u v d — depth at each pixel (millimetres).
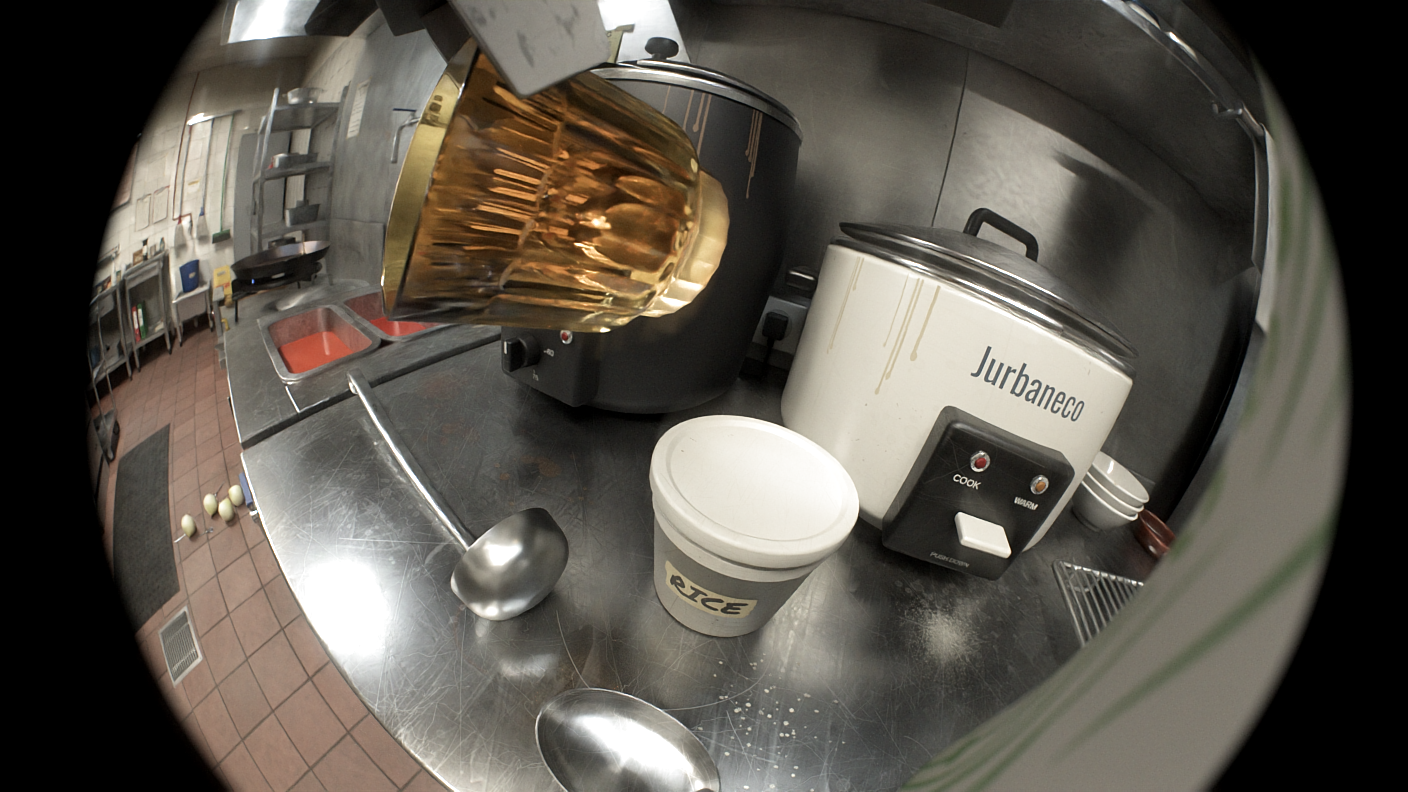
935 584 280
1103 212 404
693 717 161
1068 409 207
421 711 112
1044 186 443
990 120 439
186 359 890
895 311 267
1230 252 229
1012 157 449
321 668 460
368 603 149
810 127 559
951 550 249
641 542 272
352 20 649
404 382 363
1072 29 192
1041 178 440
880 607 253
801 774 135
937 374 249
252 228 1069
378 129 939
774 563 160
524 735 126
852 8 415
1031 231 482
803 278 385
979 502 230
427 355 430
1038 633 226
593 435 377
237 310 682
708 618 200
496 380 422
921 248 251
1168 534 348
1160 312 399
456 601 181
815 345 359
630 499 310
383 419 271
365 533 190
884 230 276
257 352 293
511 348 312
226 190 1077
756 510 183
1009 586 281
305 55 1109
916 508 249
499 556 155
